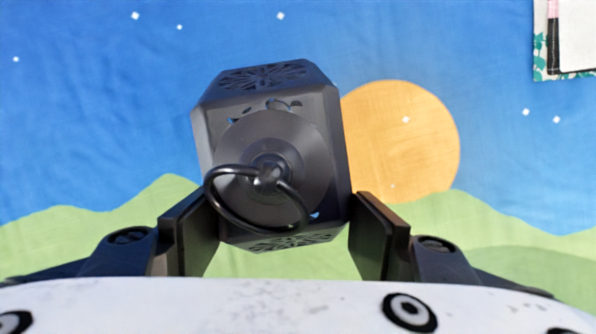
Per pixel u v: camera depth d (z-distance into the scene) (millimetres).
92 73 205
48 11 199
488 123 219
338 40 208
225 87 112
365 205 89
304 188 80
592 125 222
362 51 210
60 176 212
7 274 219
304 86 98
